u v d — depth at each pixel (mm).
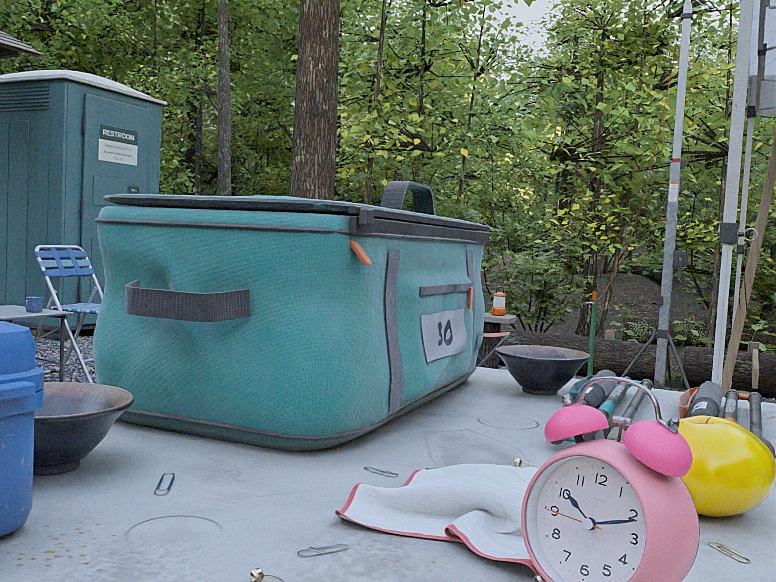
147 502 520
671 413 908
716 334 2094
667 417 884
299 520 501
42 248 4445
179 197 681
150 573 413
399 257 742
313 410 636
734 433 533
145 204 710
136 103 6678
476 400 925
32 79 6099
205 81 24401
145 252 693
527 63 10408
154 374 687
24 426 443
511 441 736
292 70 38704
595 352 5651
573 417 403
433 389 829
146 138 6774
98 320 732
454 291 861
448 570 436
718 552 484
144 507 510
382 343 708
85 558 427
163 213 687
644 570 358
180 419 683
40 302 4120
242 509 516
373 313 690
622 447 392
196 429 686
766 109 4724
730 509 522
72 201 6131
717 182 6992
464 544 475
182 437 690
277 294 642
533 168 47752
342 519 507
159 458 622
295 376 634
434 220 832
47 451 545
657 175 8784
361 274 666
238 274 654
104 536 459
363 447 688
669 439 371
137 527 476
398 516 513
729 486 513
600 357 5627
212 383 663
